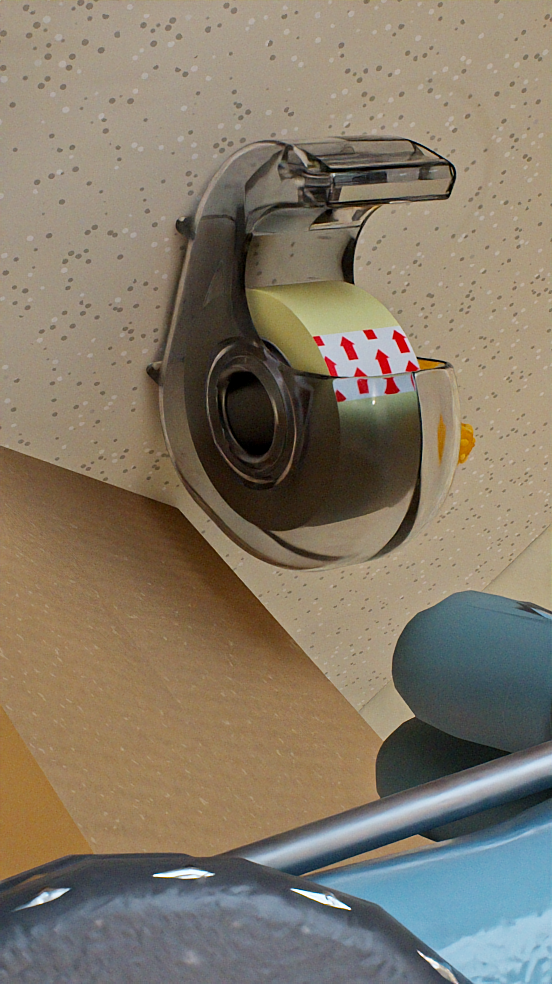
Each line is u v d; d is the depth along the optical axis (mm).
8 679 214
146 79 259
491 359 363
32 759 197
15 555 263
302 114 281
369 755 283
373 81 283
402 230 316
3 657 220
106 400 312
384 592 419
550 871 51
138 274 291
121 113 262
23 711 208
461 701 123
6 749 201
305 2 263
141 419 321
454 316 345
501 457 397
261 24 262
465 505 406
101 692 234
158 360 310
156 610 286
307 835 55
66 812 190
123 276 289
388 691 461
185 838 208
